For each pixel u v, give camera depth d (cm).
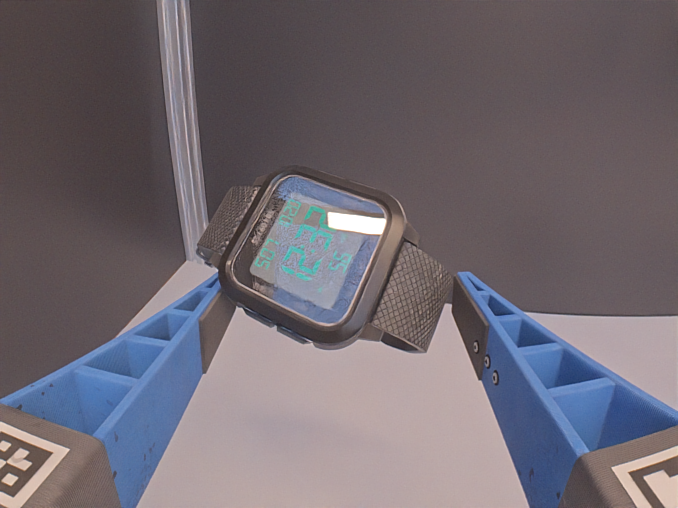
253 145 53.2
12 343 30.0
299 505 24.8
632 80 35.6
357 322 8.8
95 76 41.5
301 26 47.5
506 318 8.2
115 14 43.9
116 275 44.4
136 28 47.3
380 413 33.8
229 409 34.9
